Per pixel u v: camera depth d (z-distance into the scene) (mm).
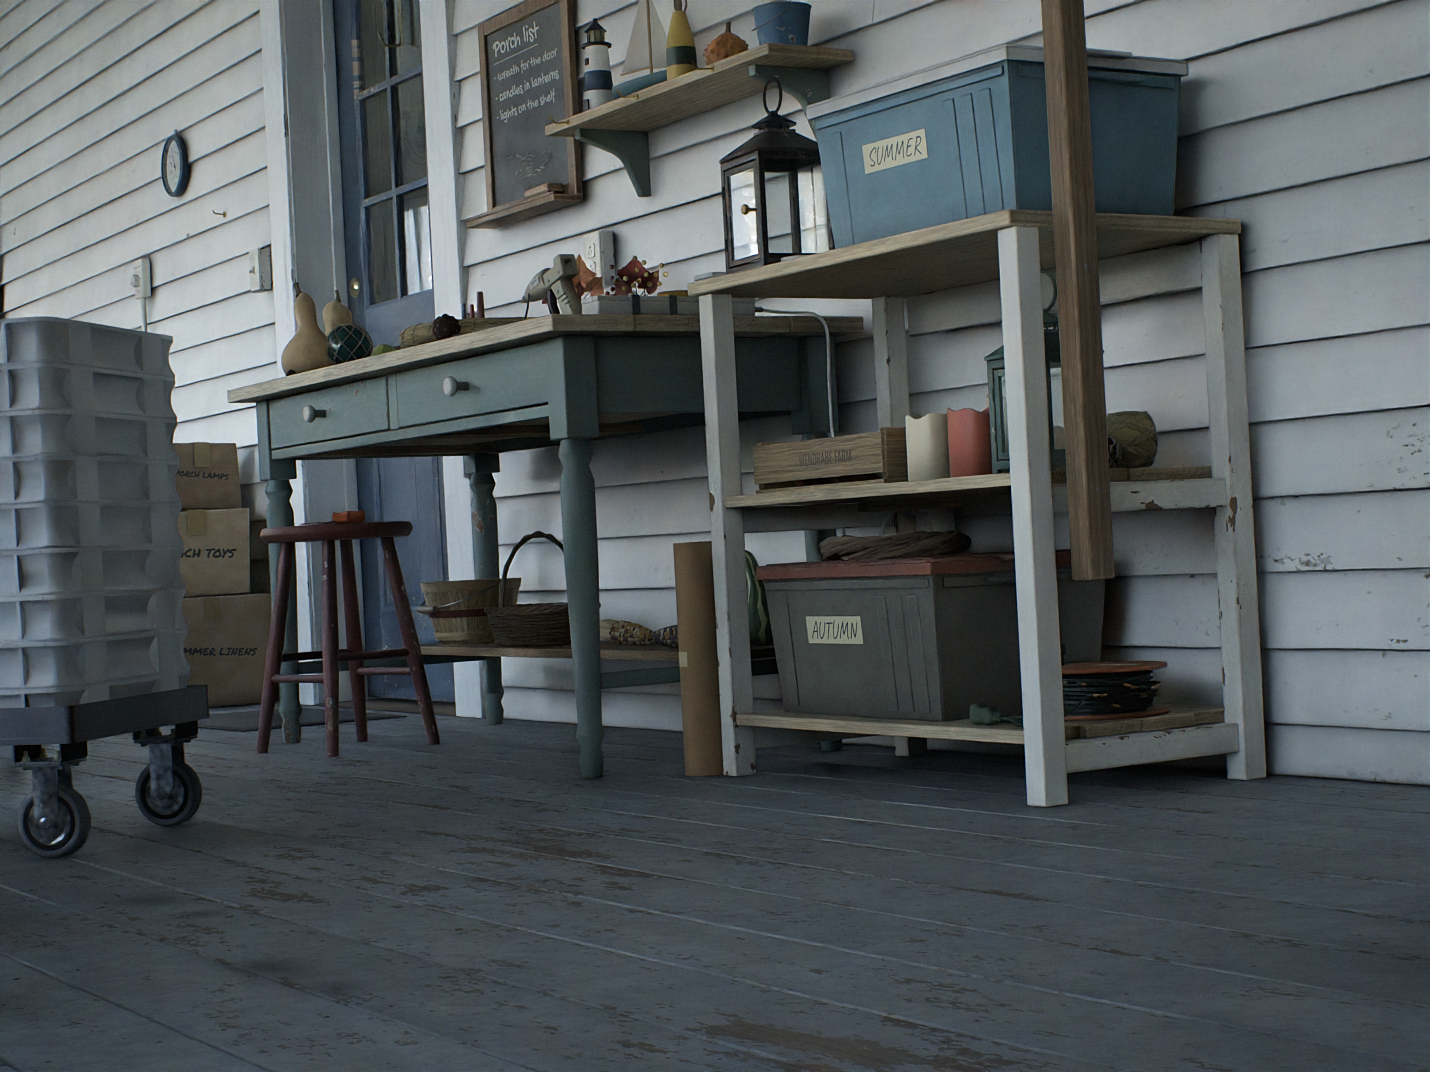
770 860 2803
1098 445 3185
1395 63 3167
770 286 3773
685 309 4000
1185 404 3541
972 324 3887
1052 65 3189
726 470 3835
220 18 6825
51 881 2944
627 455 4959
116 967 2270
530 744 4704
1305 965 1964
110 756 4954
